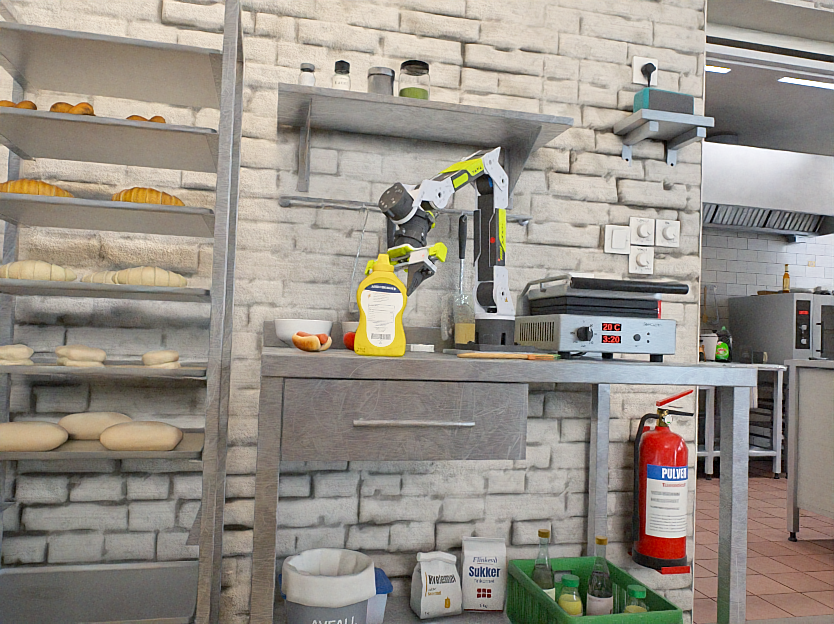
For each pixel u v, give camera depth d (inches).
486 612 67.70
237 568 69.46
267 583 45.01
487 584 67.55
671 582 80.53
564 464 77.82
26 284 46.90
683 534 73.79
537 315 63.46
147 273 50.37
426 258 48.50
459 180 54.88
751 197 181.98
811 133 207.81
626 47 80.84
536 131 69.17
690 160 82.79
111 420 55.61
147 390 67.58
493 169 58.80
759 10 88.36
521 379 48.76
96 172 66.76
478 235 60.57
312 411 45.60
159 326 68.06
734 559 53.41
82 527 65.85
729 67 96.82
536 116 66.83
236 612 69.04
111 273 55.85
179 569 59.93
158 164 59.49
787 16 89.67
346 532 72.19
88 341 66.34
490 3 77.13
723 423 54.84
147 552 67.16
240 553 69.10
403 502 73.33
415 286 48.72
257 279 70.48
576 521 77.97
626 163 80.43
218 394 48.91
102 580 56.66
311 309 71.71
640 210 81.26
